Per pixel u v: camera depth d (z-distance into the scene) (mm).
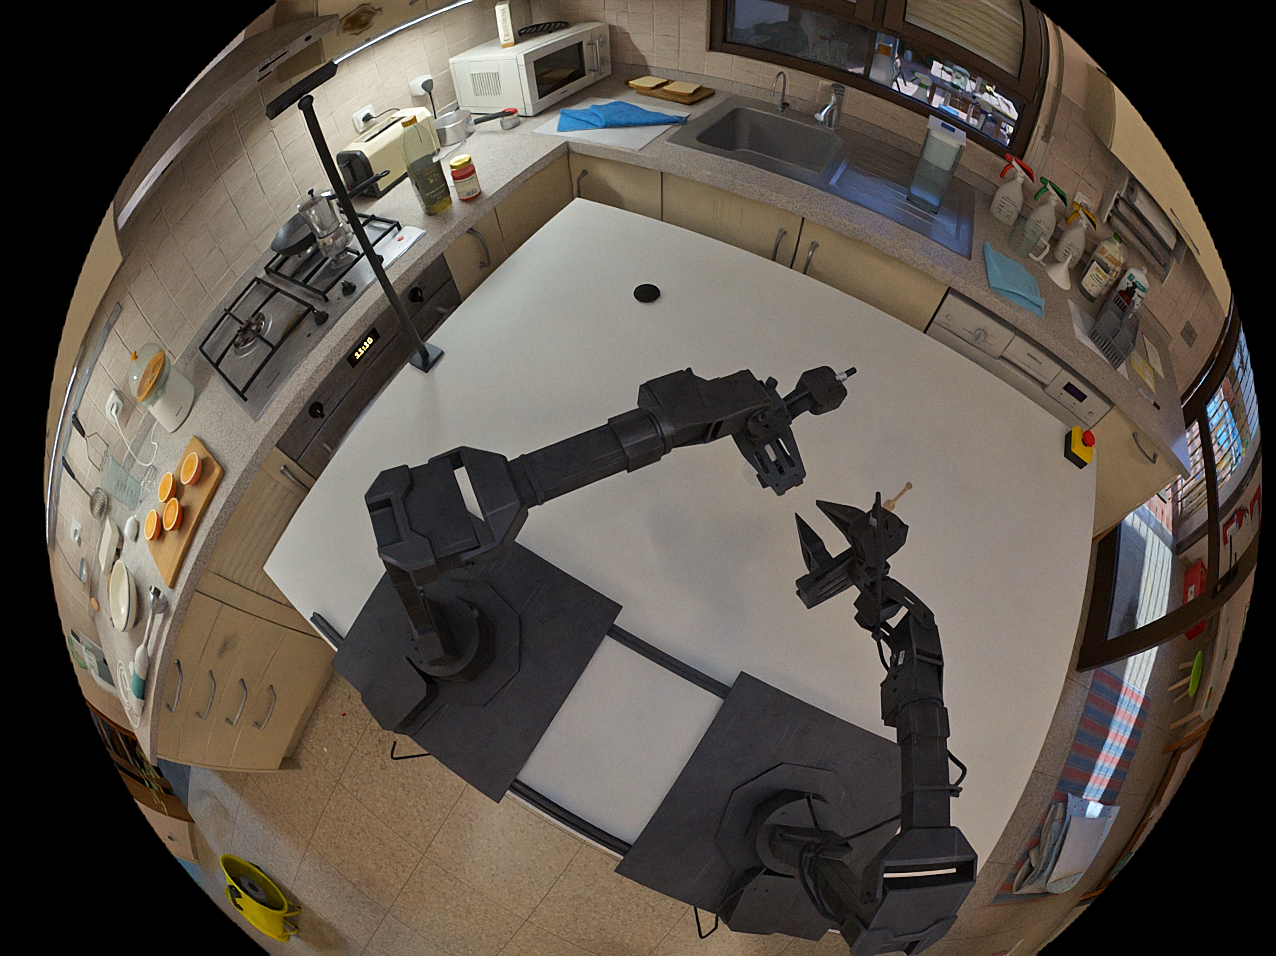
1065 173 858
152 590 645
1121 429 925
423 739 672
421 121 1054
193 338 892
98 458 607
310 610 780
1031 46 491
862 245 1080
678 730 710
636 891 1163
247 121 643
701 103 1286
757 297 1061
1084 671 1310
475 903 1113
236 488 759
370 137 992
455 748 669
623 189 1310
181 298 793
